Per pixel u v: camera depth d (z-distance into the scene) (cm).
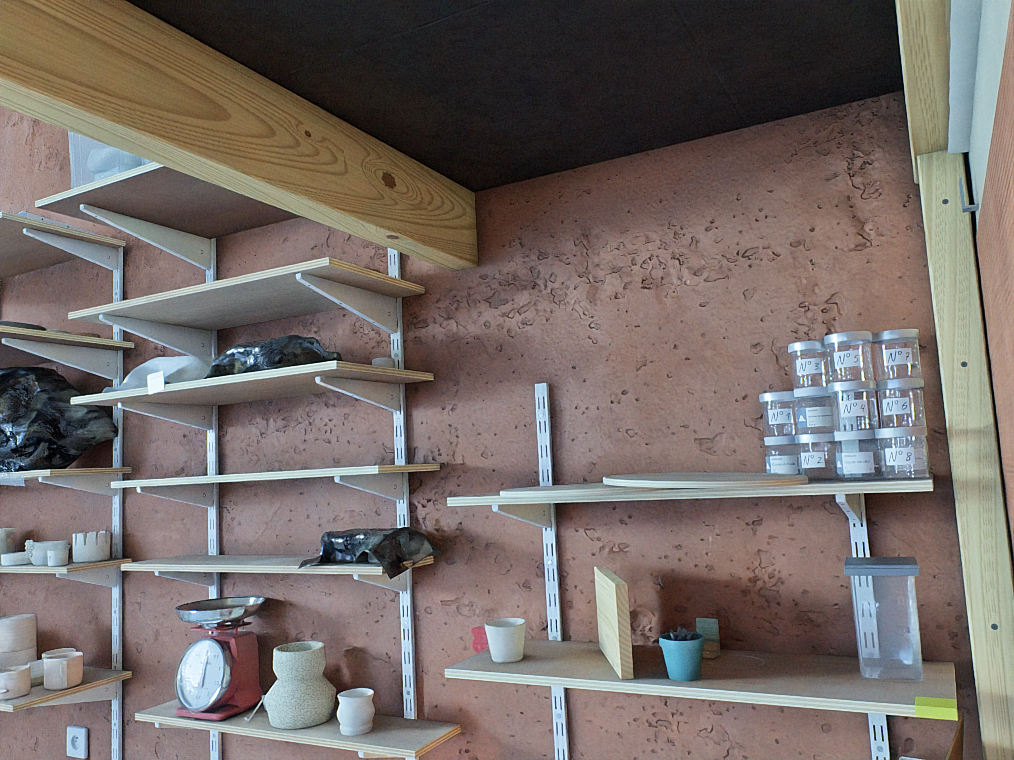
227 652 187.6
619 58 125.7
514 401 173.5
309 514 197.9
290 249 207.5
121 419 232.0
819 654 141.6
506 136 152.7
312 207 135.8
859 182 144.6
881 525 138.6
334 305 192.5
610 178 166.6
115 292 236.2
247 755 201.4
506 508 149.7
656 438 158.0
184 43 111.9
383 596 185.3
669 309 159.1
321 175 135.1
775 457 139.5
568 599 164.5
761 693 119.3
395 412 186.2
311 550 196.6
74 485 218.2
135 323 195.7
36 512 248.1
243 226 209.5
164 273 229.4
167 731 215.0
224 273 218.4
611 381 163.5
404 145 154.5
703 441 154.0
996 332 103.9
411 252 166.0
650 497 132.0
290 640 197.8
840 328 144.1
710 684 125.4
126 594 226.4
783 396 139.3
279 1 106.4
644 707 155.1
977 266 125.1
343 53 120.1
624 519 159.8
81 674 209.4
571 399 167.4
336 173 138.7
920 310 138.3
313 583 195.6
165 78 108.5
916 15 85.7
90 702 229.8
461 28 115.0
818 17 116.9
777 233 150.1
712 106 144.4
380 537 166.4
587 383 166.0
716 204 156.2
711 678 128.8
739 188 154.3
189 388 171.4
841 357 125.9
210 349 215.3
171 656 216.3
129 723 222.6
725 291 154.2
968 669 131.0
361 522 190.2
